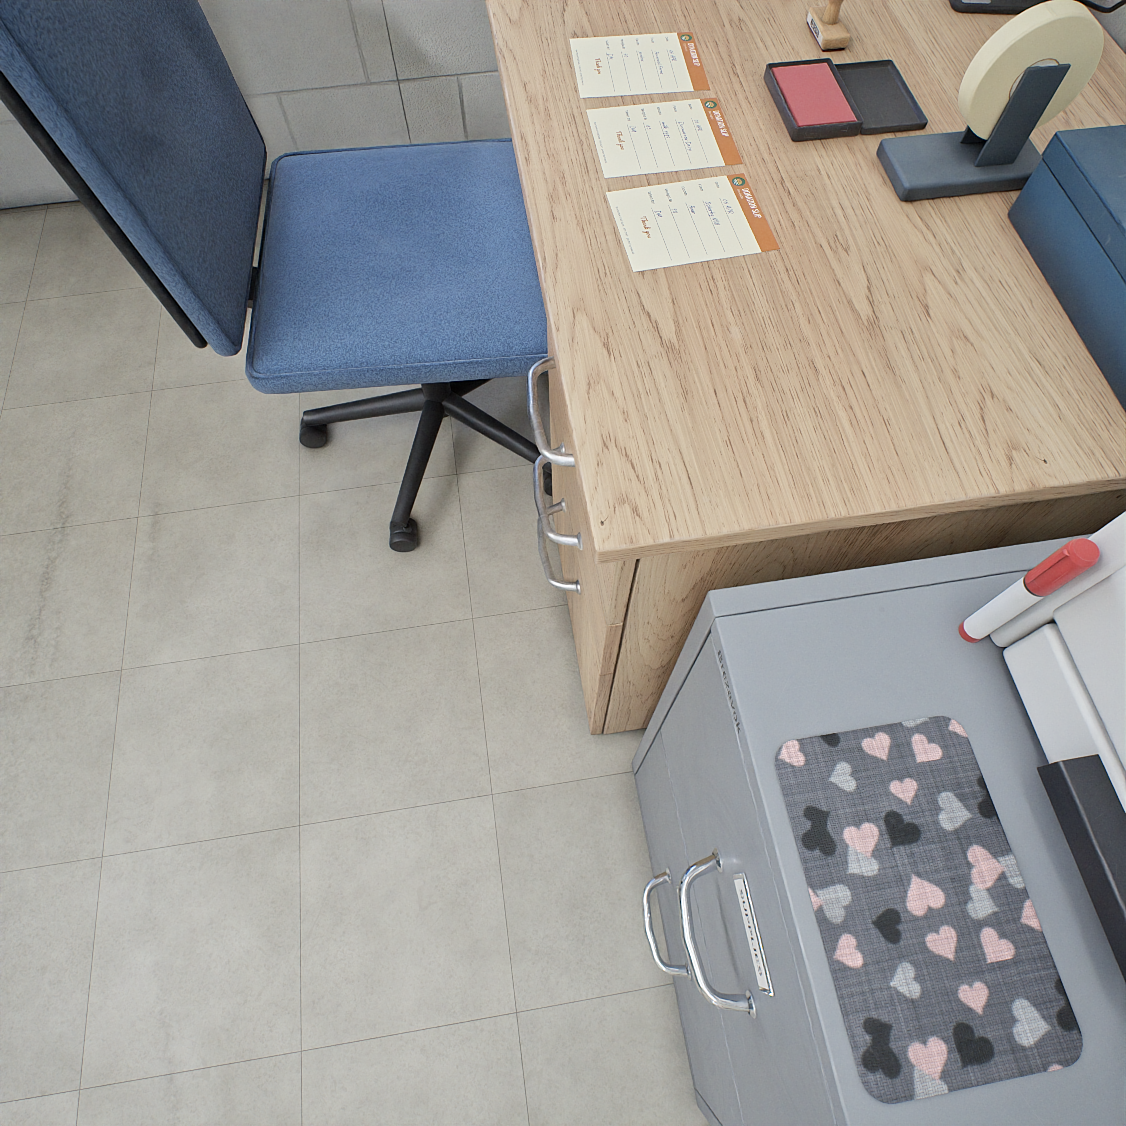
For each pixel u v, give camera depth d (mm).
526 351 973
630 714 1075
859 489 558
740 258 664
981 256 666
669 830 889
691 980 879
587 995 1043
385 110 1683
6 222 1725
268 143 1707
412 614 1295
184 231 818
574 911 1090
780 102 745
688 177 711
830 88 751
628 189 703
